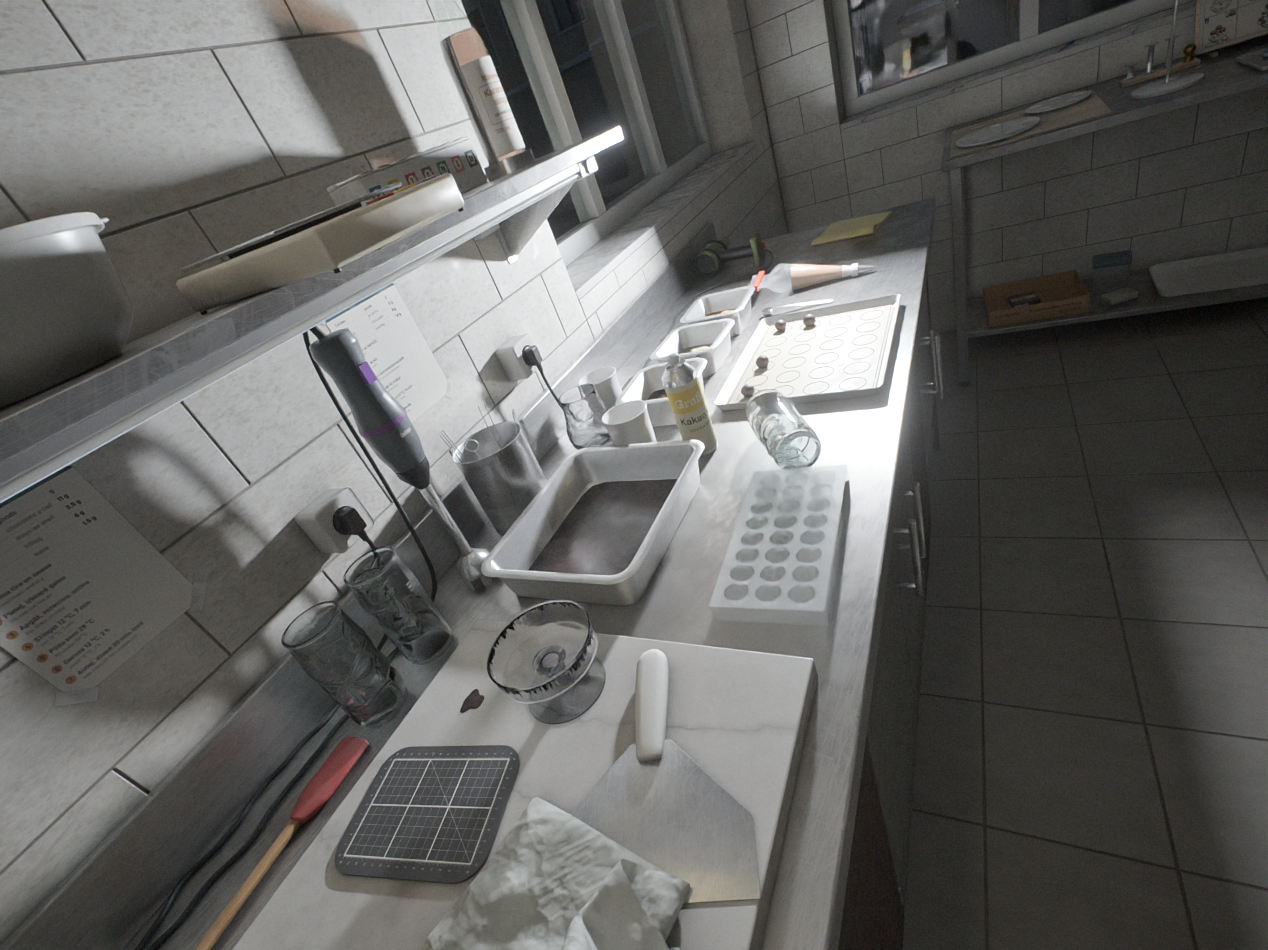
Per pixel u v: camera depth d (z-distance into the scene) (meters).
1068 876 1.117
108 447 0.635
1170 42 1.784
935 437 2.216
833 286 1.460
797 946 0.431
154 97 0.677
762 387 1.148
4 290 0.403
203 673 0.707
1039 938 1.062
